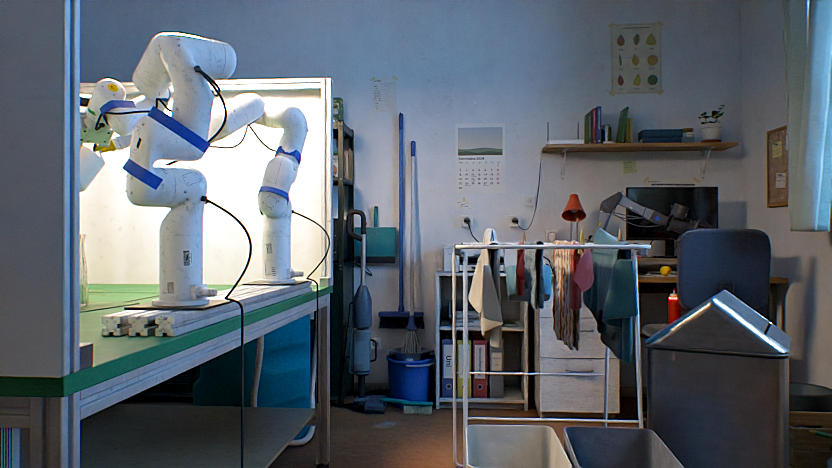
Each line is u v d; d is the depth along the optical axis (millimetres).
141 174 1450
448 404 3767
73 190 993
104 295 2332
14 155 971
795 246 3325
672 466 1631
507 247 1950
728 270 3050
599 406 3449
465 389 2009
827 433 2438
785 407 1881
